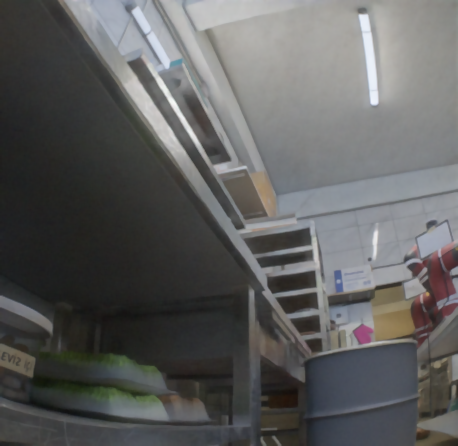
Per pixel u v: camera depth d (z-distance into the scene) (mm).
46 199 524
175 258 697
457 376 3020
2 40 274
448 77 3013
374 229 4288
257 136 3991
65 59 314
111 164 459
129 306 998
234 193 2775
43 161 448
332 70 3177
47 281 824
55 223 586
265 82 3345
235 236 667
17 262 734
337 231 4448
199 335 959
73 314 1096
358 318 3847
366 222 4370
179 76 1535
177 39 2429
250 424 654
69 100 362
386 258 4062
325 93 3431
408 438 937
